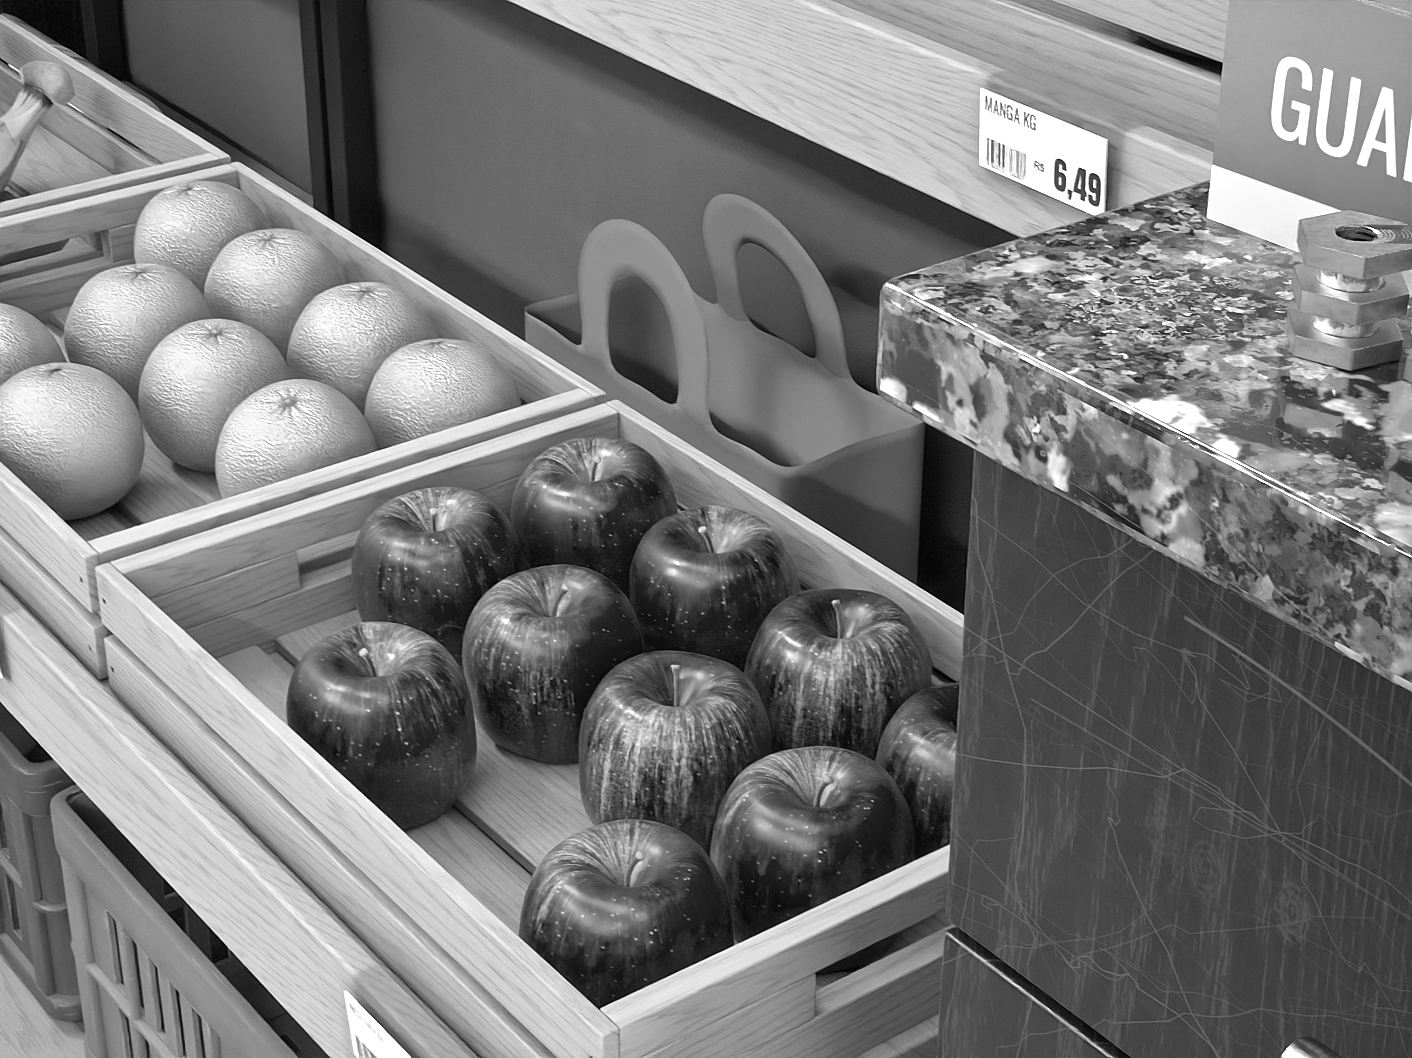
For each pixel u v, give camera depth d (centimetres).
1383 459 50.0
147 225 141.4
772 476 142.4
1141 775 59.2
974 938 66.6
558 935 88.3
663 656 101.6
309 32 199.6
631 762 98.1
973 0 98.6
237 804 103.8
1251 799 56.5
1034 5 103.8
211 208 140.9
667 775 97.8
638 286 165.0
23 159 165.4
